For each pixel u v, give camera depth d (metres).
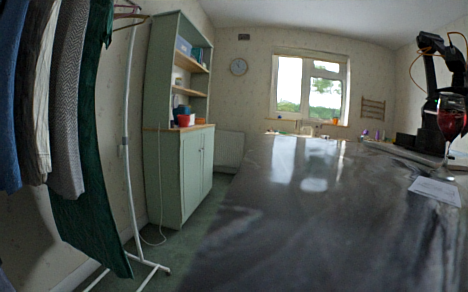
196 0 1.890
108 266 0.549
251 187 0.178
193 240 1.342
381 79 2.444
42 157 0.256
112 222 0.507
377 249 0.081
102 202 0.480
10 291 0.111
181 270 1.010
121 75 1.049
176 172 1.355
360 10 1.590
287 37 2.614
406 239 0.083
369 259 0.074
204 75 2.057
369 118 2.597
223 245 0.092
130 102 1.192
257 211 0.132
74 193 0.362
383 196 0.156
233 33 2.737
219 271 0.073
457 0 0.545
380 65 2.404
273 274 0.072
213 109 2.999
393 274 0.059
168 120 1.299
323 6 1.750
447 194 0.139
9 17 0.110
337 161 0.312
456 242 0.060
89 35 0.392
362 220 0.115
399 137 0.592
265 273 0.073
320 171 0.244
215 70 2.888
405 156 0.397
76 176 0.375
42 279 0.432
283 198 0.156
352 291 0.056
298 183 0.195
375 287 0.055
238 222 0.116
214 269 0.074
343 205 0.142
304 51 2.644
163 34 1.199
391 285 0.053
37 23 0.217
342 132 2.719
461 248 0.053
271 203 0.146
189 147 1.480
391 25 1.631
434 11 0.925
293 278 0.069
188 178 1.508
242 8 2.099
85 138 0.441
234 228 0.109
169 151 1.337
